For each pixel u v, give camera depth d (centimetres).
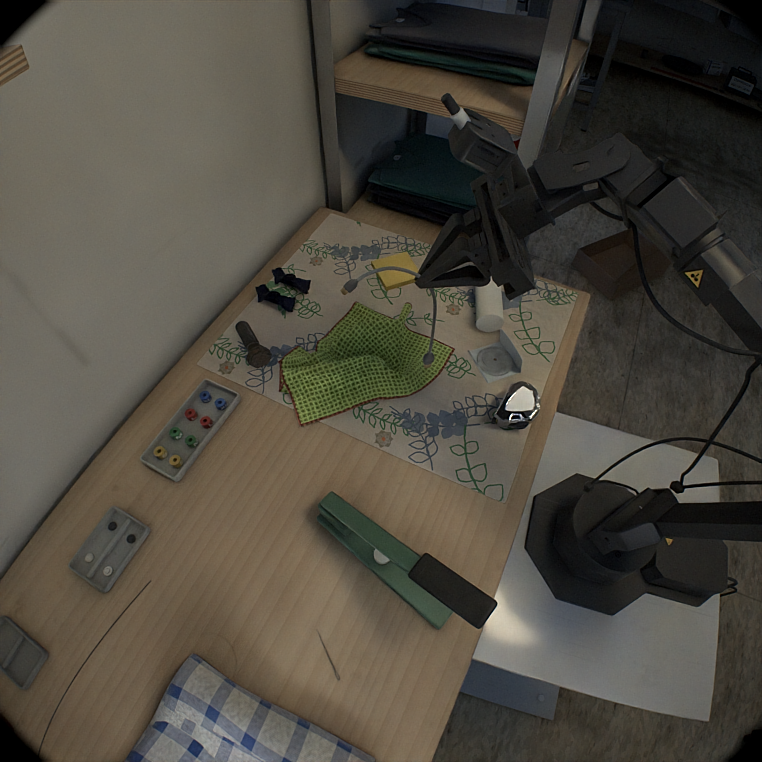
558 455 74.0
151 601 53.3
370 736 46.1
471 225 42.5
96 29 39.7
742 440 164.1
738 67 305.4
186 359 73.9
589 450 74.6
